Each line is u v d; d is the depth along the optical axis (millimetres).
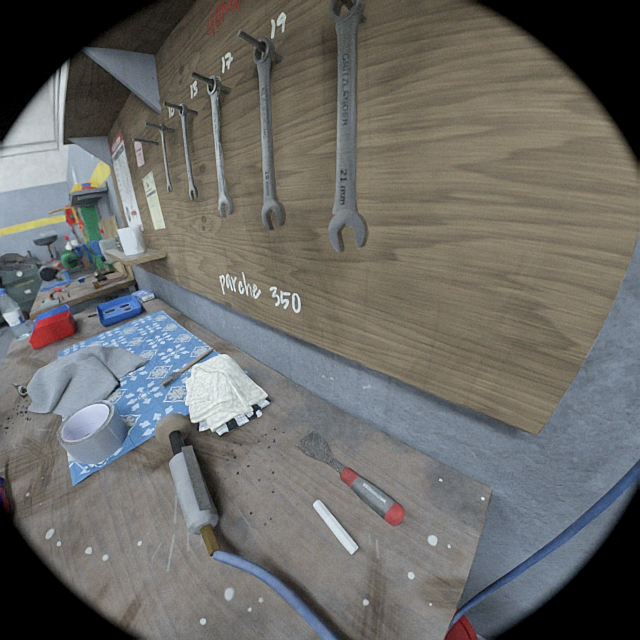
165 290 999
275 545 261
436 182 205
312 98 242
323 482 335
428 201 217
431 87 170
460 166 186
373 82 197
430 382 296
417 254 246
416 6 141
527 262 182
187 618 184
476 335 236
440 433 342
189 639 166
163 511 291
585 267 152
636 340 151
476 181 183
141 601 191
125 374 570
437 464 345
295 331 442
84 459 333
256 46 213
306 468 357
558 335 183
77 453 324
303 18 200
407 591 207
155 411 463
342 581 223
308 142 271
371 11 162
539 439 243
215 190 434
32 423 410
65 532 241
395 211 242
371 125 218
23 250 3253
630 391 163
